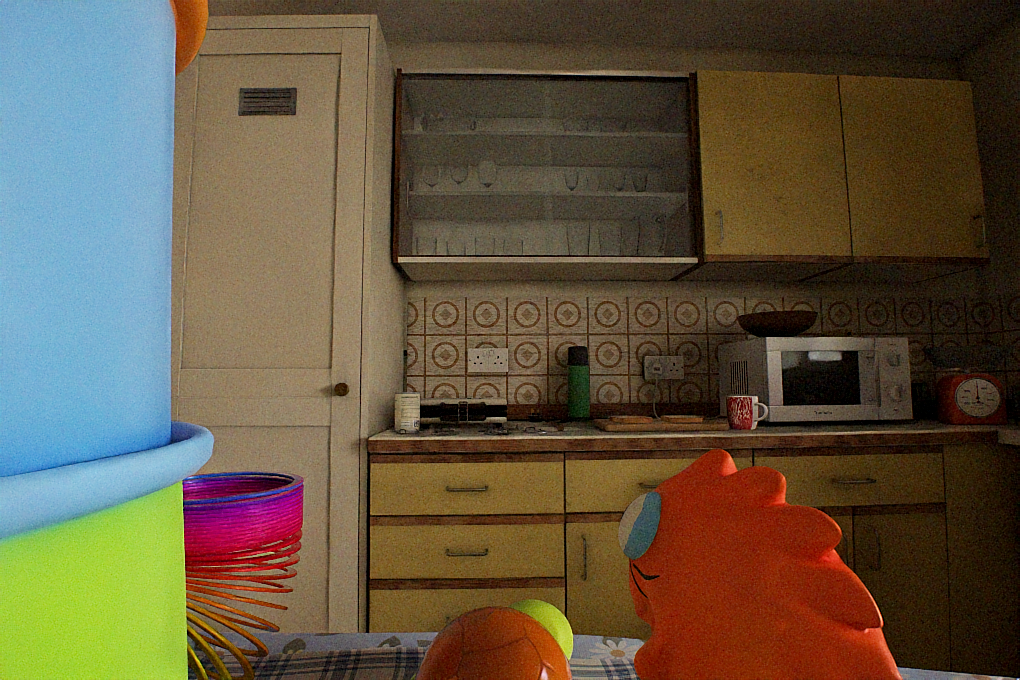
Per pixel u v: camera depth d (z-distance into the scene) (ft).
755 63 6.773
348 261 4.558
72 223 0.170
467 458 4.375
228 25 4.716
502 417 5.183
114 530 0.176
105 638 0.169
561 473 4.390
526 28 6.434
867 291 6.554
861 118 5.638
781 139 5.590
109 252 0.186
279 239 4.585
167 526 0.211
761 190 5.535
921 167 5.611
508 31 6.489
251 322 4.518
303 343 4.515
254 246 4.574
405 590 4.277
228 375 4.450
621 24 6.357
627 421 4.832
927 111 5.670
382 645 0.971
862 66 6.815
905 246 5.529
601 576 4.328
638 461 4.416
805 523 0.463
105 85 0.185
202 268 4.545
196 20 0.257
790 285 6.532
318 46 4.718
